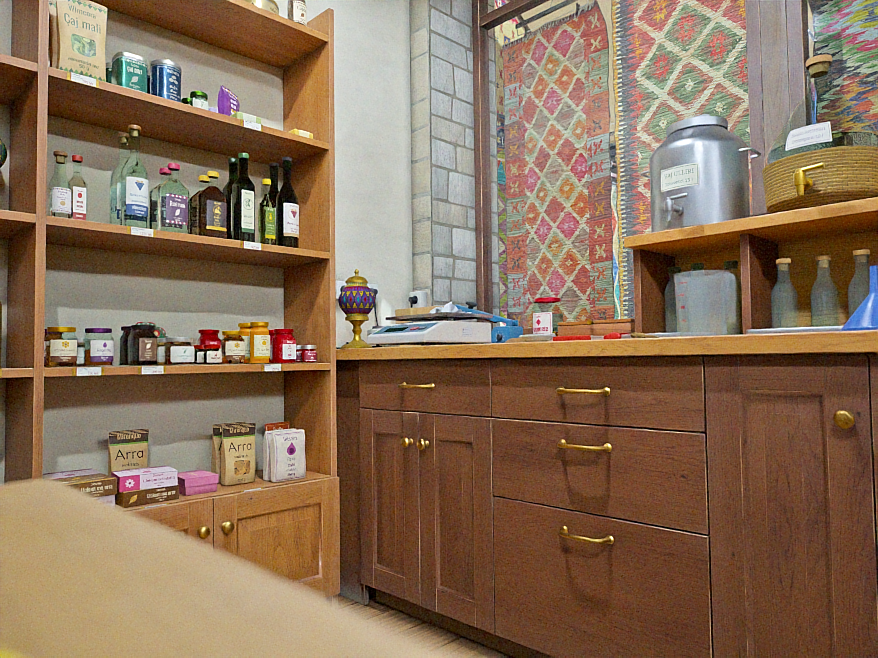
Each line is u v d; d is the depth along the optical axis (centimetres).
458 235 292.5
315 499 210.0
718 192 168.8
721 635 133.6
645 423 146.6
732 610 132.1
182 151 216.1
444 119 289.4
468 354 182.2
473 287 298.2
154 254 207.1
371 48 277.3
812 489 122.6
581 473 158.2
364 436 219.2
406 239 287.1
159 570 18.1
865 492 116.1
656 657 143.5
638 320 185.0
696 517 137.8
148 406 205.0
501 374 177.0
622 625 149.6
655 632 143.8
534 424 168.7
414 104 290.4
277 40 222.4
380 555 212.6
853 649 116.9
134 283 203.5
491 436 179.3
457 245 291.7
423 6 287.3
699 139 170.4
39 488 30.3
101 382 195.5
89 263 194.5
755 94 213.0
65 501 27.3
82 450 191.1
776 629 126.2
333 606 15.3
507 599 173.8
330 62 223.7
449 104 291.7
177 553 19.7
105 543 20.9
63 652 13.0
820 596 121.4
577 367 159.7
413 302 280.4
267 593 16.2
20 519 24.3
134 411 201.9
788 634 124.7
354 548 224.8
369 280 271.3
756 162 212.4
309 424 227.2
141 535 21.8
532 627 167.7
